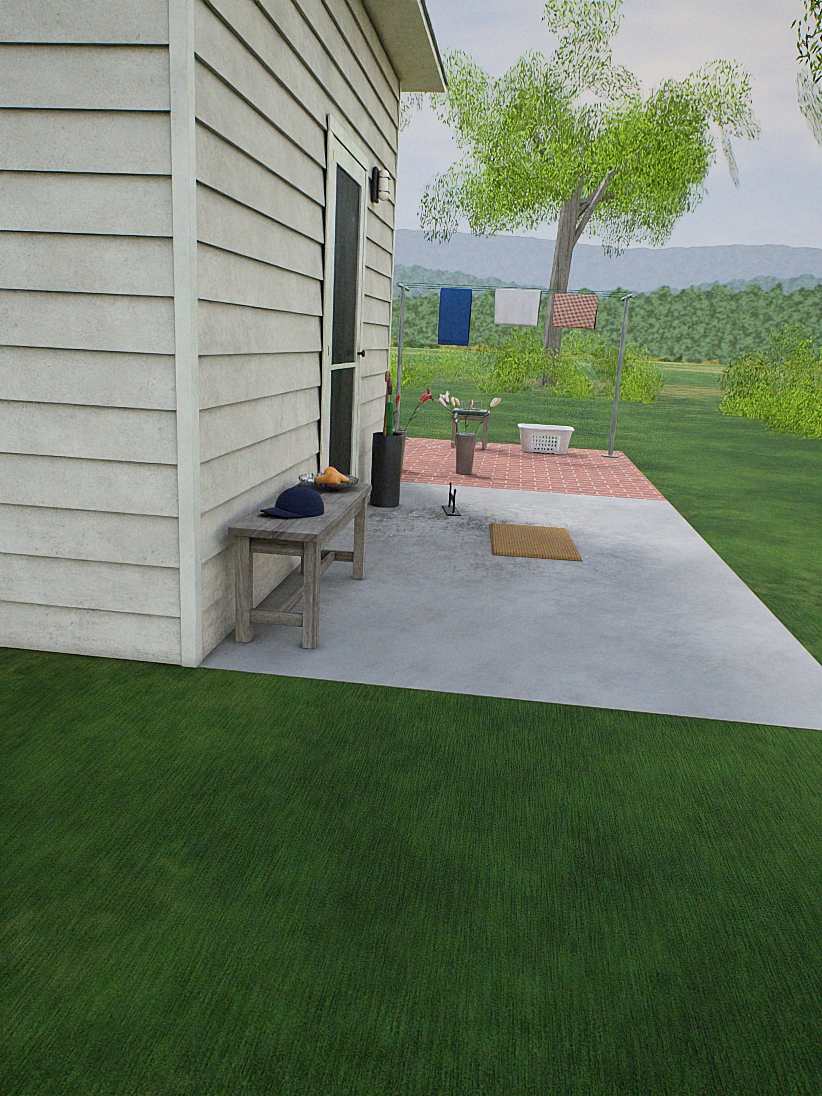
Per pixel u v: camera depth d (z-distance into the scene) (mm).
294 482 3844
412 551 4378
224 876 1706
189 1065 1265
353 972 1467
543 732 2414
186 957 1481
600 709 2588
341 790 2051
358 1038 1330
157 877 1692
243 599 2939
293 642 3005
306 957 1496
